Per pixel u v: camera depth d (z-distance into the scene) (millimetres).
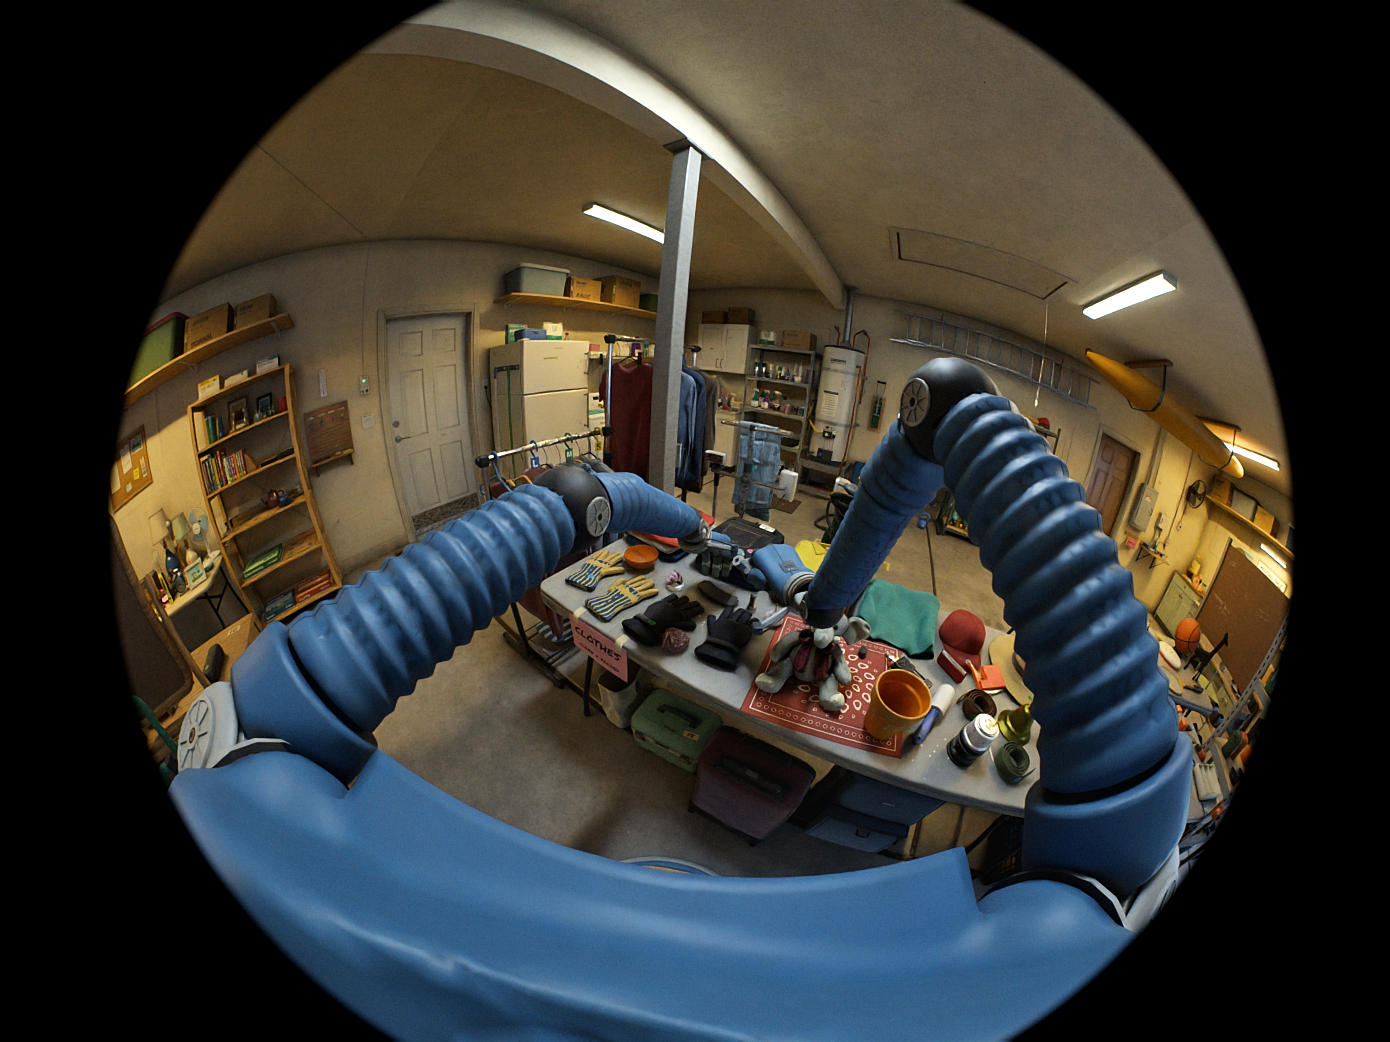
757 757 803
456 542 234
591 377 3707
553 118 606
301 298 780
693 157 826
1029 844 71
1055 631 113
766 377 4386
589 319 3325
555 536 318
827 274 2549
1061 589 116
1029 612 137
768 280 3534
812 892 89
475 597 232
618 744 1250
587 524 360
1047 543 129
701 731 1146
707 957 58
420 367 2063
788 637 803
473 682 1380
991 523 176
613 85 376
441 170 700
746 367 4323
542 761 1107
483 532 257
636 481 489
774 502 3885
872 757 572
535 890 79
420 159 522
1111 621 82
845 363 3383
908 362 3382
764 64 340
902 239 1583
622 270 3364
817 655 733
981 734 474
